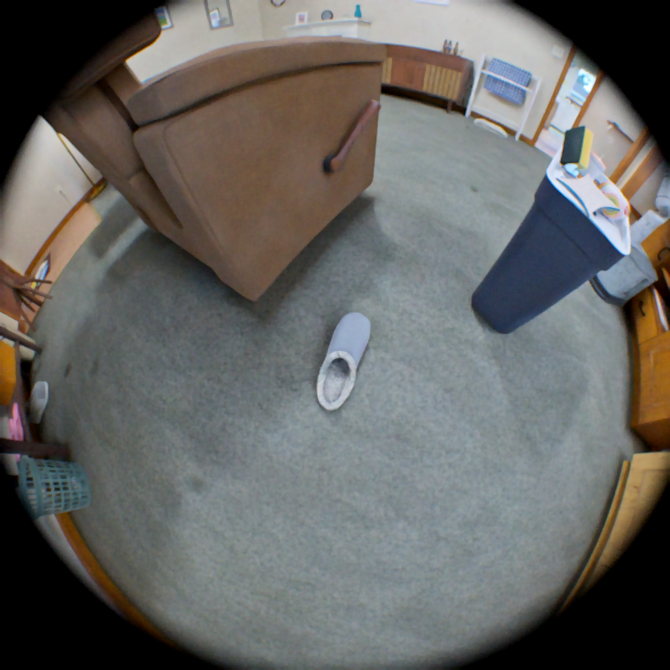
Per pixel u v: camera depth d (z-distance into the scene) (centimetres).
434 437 52.8
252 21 123.0
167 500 43.5
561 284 34.9
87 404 53.2
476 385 57.7
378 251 76.2
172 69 11.6
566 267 31.7
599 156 136.5
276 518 44.5
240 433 53.9
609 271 59.4
